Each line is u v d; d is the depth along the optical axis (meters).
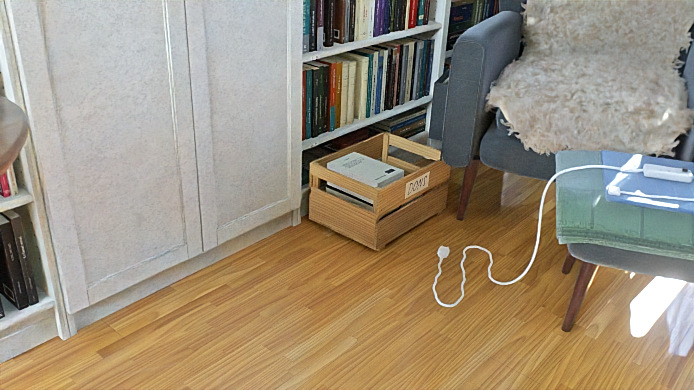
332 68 2.062
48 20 1.287
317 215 2.121
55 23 1.299
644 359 1.605
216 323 1.663
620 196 1.491
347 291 1.813
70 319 1.576
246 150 1.830
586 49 2.338
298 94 1.909
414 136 2.578
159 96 1.546
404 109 2.422
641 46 2.289
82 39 1.354
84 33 1.353
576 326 1.713
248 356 1.556
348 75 2.151
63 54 1.333
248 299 1.761
